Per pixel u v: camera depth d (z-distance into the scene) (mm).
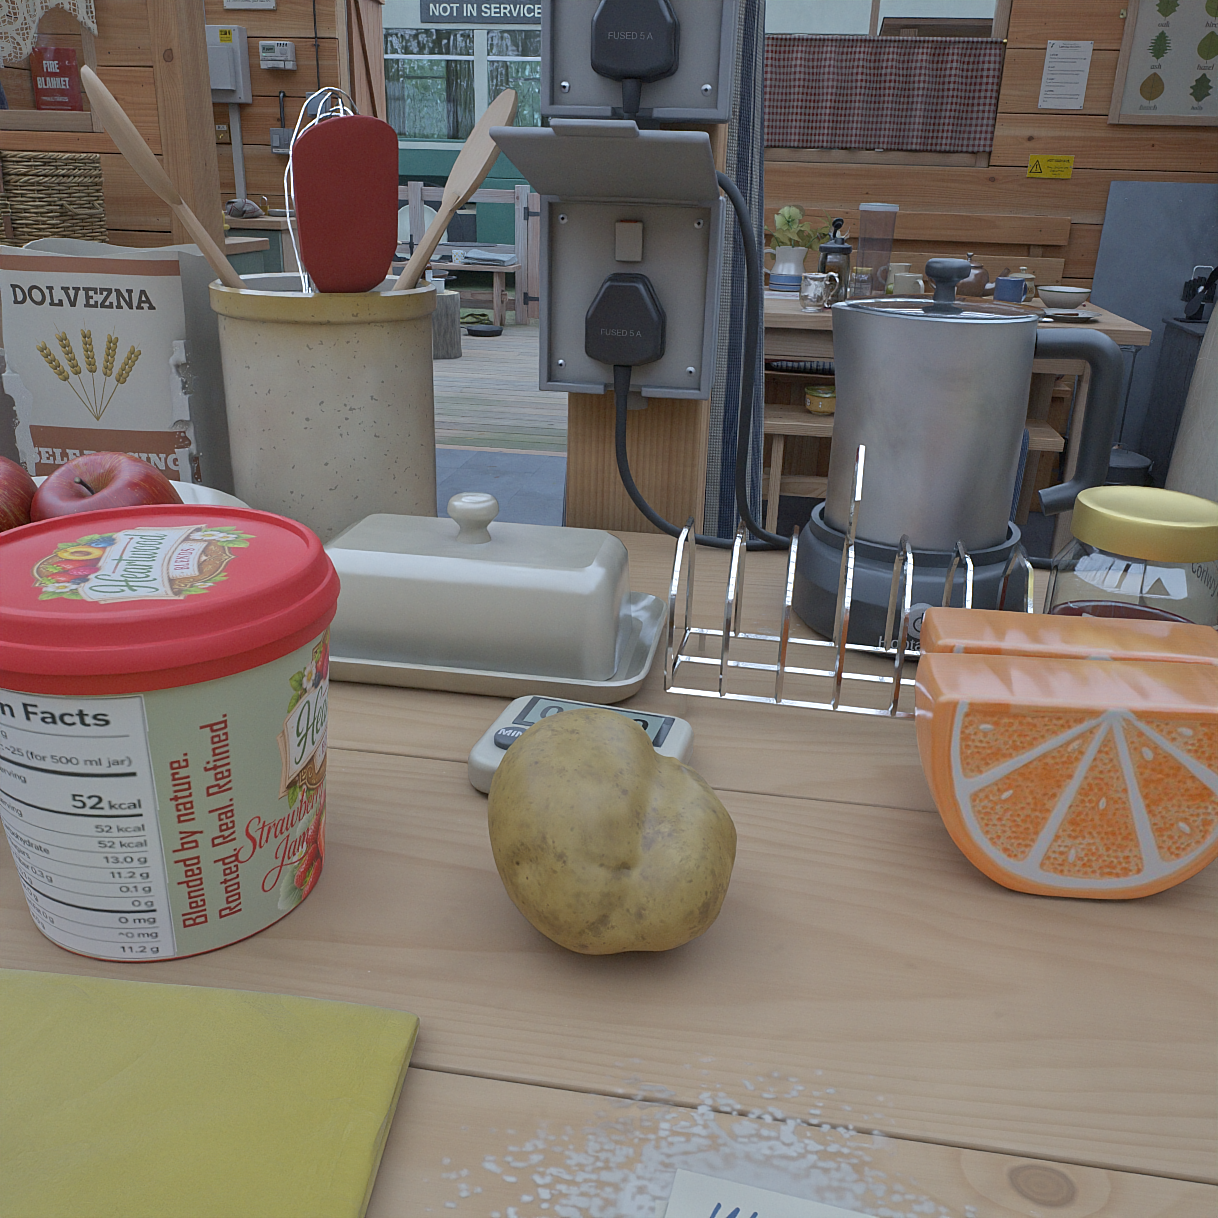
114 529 364
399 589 510
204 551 346
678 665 518
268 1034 293
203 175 2604
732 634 555
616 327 651
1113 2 3721
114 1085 276
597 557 519
